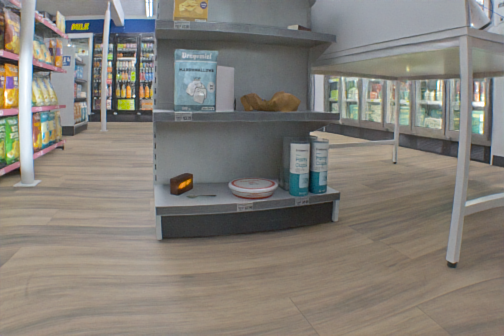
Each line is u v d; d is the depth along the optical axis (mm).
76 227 1310
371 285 936
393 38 1319
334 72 2721
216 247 1280
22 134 1823
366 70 2503
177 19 1357
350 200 1912
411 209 1649
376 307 809
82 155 3081
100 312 755
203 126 1685
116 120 7637
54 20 6987
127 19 7594
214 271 1076
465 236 1208
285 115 1460
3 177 1984
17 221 1281
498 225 1306
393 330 701
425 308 774
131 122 7658
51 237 1165
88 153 3221
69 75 4503
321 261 1149
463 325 711
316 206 1525
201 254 1207
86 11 6867
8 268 923
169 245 1265
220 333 729
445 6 1002
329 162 3163
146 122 7785
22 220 1297
